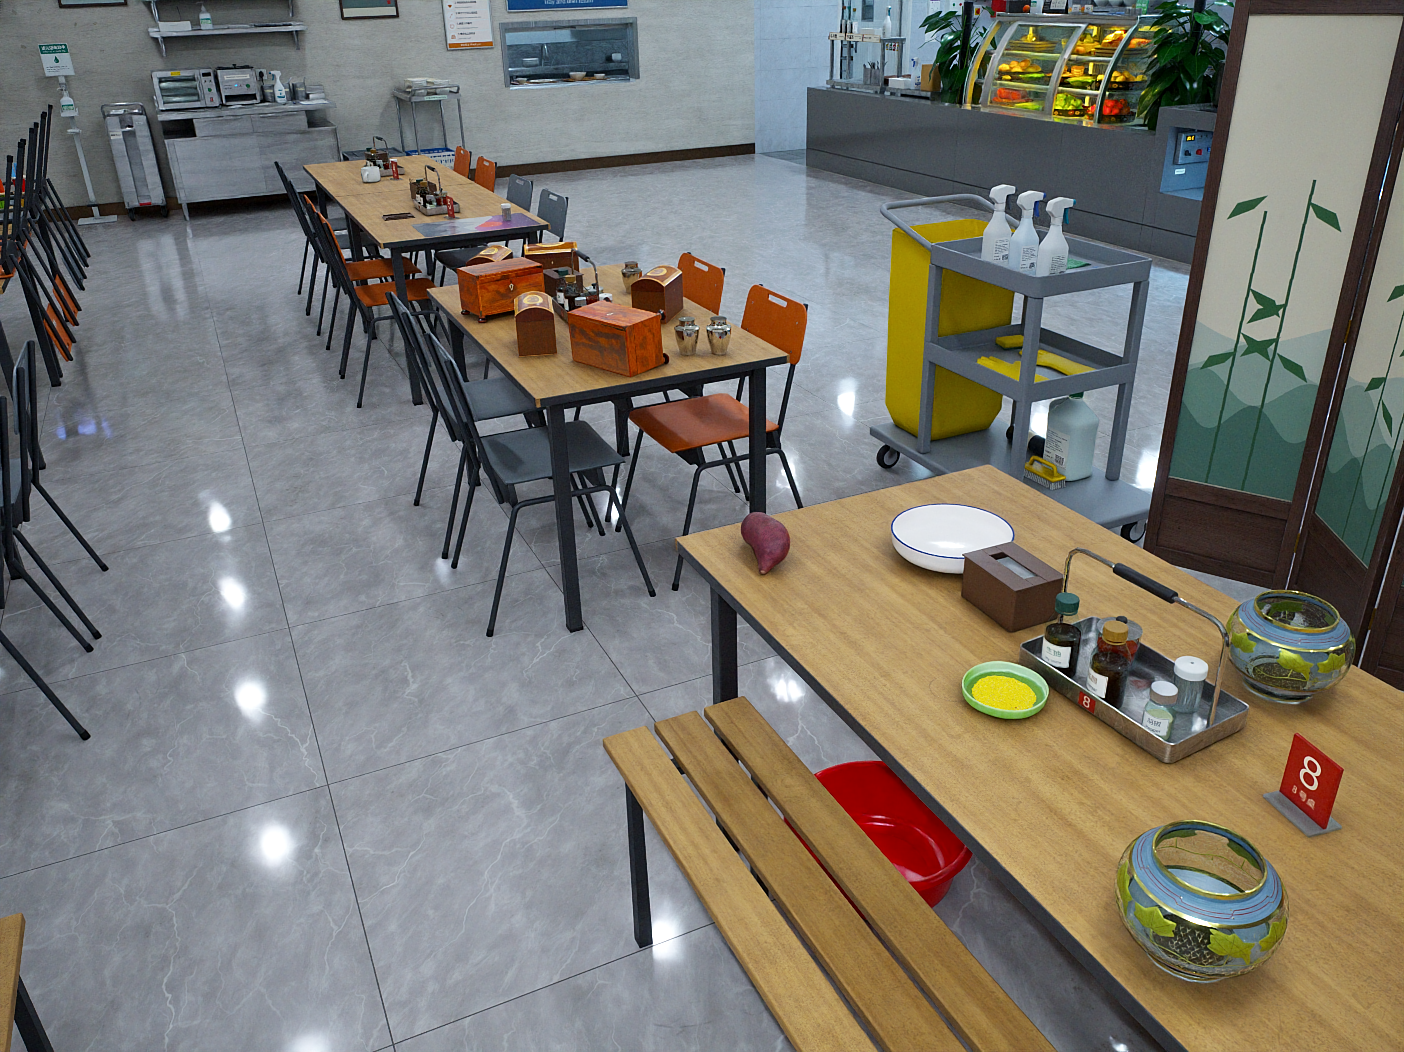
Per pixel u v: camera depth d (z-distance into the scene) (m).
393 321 6.255
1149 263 3.364
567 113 10.849
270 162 9.307
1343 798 1.400
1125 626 1.532
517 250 7.838
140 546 3.785
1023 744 1.515
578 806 2.537
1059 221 3.214
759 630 1.822
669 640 3.165
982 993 1.517
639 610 3.319
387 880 2.340
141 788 2.629
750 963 1.574
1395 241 2.544
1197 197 6.898
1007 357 3.754
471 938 2.192
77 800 2.594
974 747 1.512
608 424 4.716
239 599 3.438
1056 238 3.229
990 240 3.455
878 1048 1.943
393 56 9.977
